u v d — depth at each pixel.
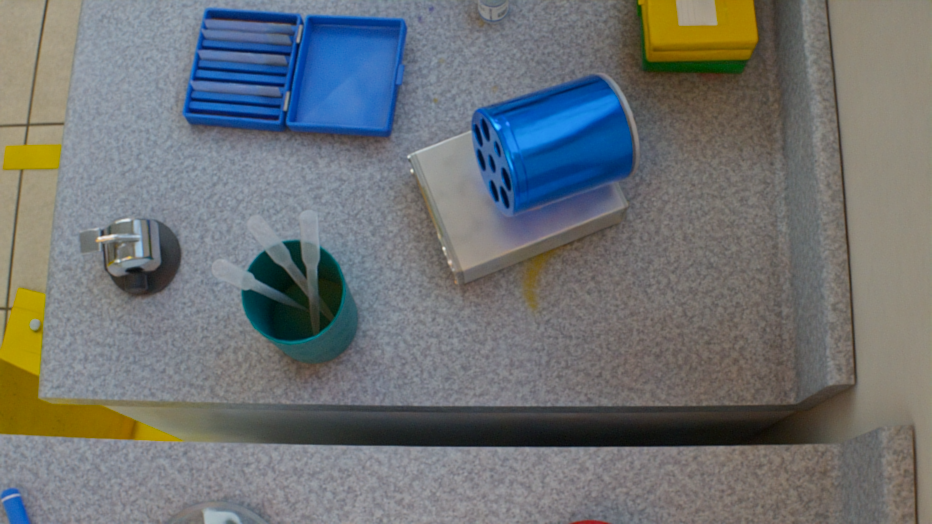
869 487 0.720
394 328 0.929
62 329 0.923
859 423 0.820
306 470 0.783
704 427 1.096
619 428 1.096
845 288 0.841
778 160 0.968
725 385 0.924
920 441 0.689
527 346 0.928
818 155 0.867
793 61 0.929
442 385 0.920
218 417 1.038
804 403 0.918
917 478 0.692
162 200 0.950
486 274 0.932
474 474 0.785
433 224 0.950
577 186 0.848
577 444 1.232
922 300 0.691
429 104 0.975
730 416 1.020
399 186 0.957
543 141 0.822
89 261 0.937
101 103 0.970
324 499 0.779
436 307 0.934
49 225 1.749
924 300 0.688
